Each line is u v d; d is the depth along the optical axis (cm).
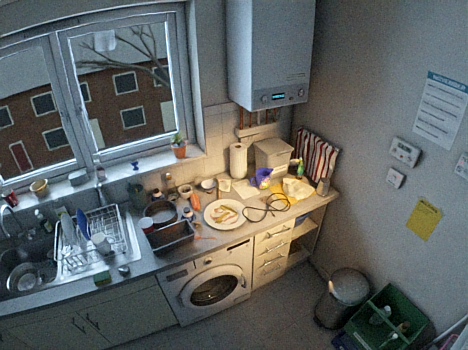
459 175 87.7
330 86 144.0
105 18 111.3
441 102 87.2
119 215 136.1
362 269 159.8
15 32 88.2
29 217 125.4
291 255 208.5
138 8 116.8
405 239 122.5
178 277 129.1
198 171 172.1
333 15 122.5
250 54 116.7
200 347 158.1
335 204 170.7
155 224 134.6
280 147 167.4
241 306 186.8
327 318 159.9
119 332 135.8
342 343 144.1
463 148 83.4
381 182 130.1
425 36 83.2
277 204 154.0
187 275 136.8
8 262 115.4
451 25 71.0
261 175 168.9
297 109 179.0
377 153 127.6
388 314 128.6
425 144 100.2
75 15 98.1
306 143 168.5
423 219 109.6
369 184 138.5
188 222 132.6
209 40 130.0
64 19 100.6
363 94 124.5
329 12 124.0
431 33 80.2
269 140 175.6
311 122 169.8
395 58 100.4
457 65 75.4
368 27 106.7
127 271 111.0
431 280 109.5
